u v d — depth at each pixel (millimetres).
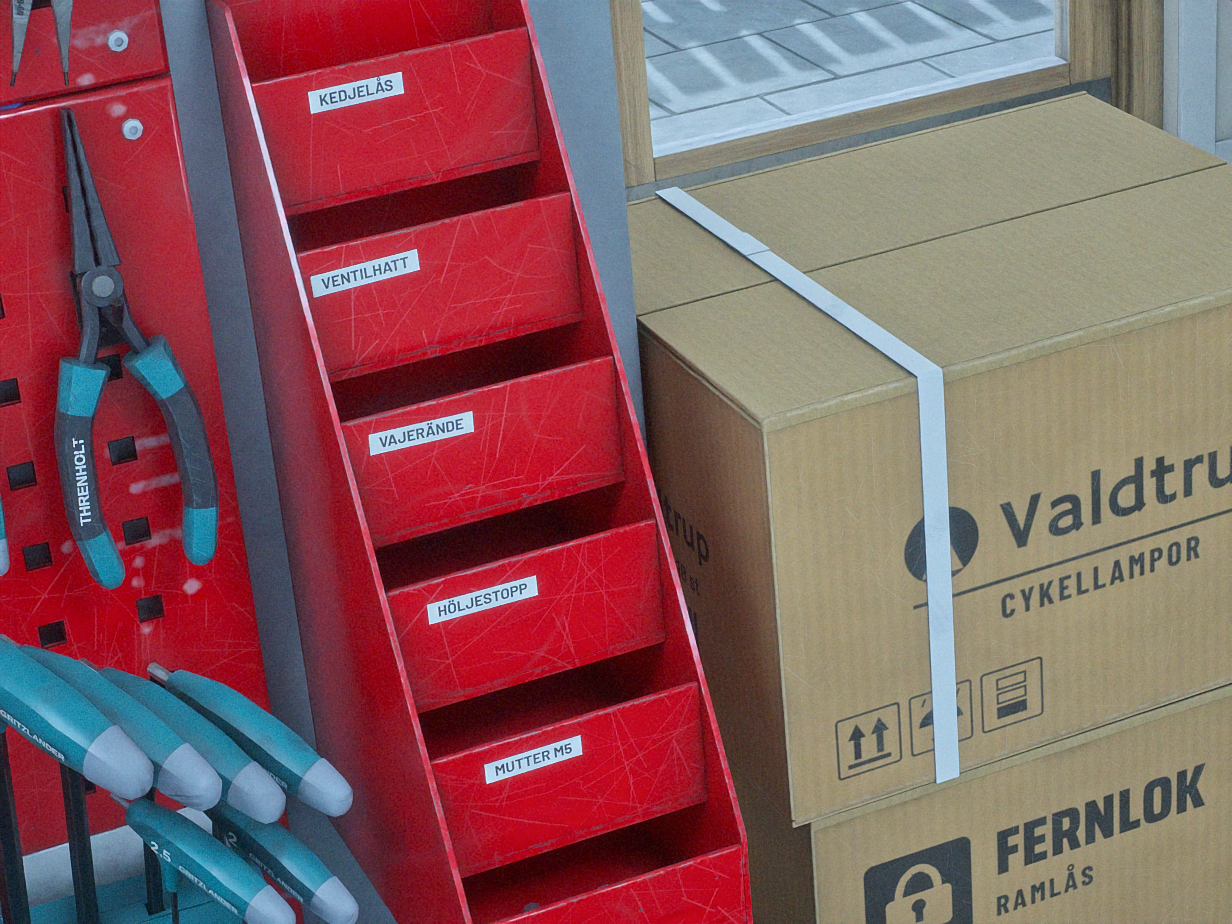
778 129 4520
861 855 1293
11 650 1054
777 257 1334
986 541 1251
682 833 1220
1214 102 4746
